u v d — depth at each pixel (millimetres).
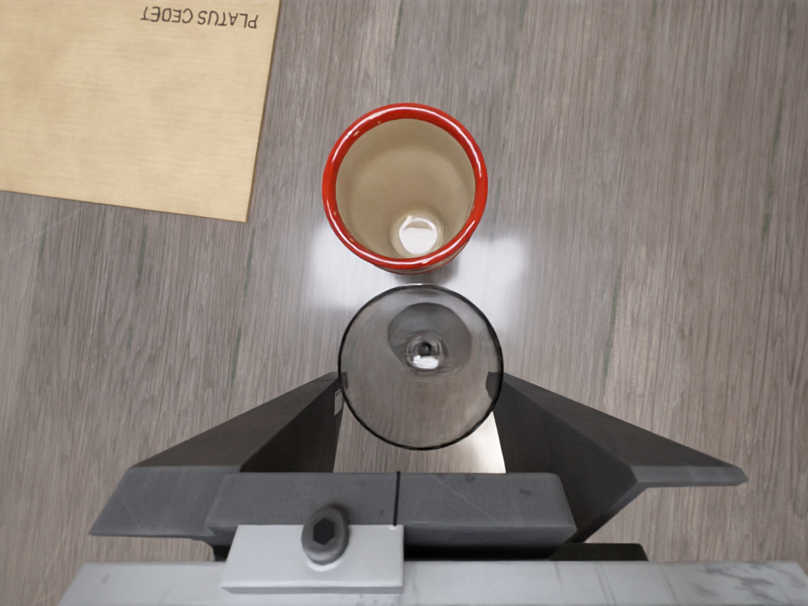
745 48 256
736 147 255
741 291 253
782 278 250
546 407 93
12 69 308
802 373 248
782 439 248
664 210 259
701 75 259
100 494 295
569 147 266
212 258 291
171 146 293
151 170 294
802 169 251
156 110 295
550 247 266
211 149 289
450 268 272
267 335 285
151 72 296
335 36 286
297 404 95
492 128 272
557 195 266
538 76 270
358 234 189
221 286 289
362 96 282
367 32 283
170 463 58
